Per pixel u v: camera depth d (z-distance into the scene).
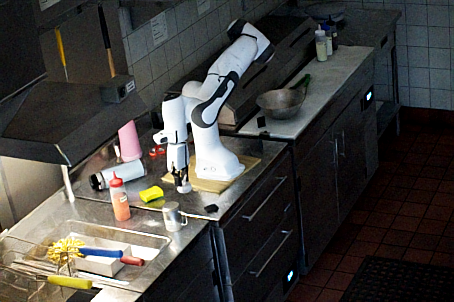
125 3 3.891
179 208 3.121
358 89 4.544
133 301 2.763
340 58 4.588
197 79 4.091
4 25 2.373
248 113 4.005
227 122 3.899
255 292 3.559
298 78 4.395
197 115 3.095
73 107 2.962
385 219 4.715
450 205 4.747
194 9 4.557
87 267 3.058
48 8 3.458
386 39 5.129
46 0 3.438
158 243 3.133
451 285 4.044
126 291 2.822
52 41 3.506
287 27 4.657
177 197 3.410
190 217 3.268
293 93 4.026
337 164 4.221
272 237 3.663
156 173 3.634
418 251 4.373
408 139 5.596
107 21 3.846
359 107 4.573
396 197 4.921
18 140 2.770
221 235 3.238
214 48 4.805
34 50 2.505
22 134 2.800
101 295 2.818
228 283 3.340
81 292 2.927
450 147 5.404
